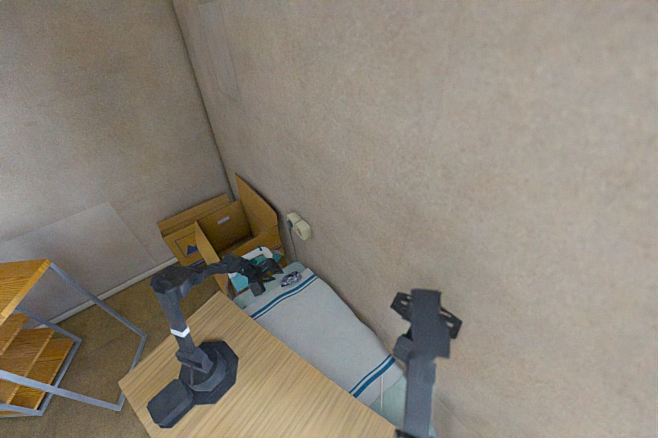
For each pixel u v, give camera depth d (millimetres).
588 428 405
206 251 1531
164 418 660
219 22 928
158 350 854
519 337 455
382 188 606
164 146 1737
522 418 539
